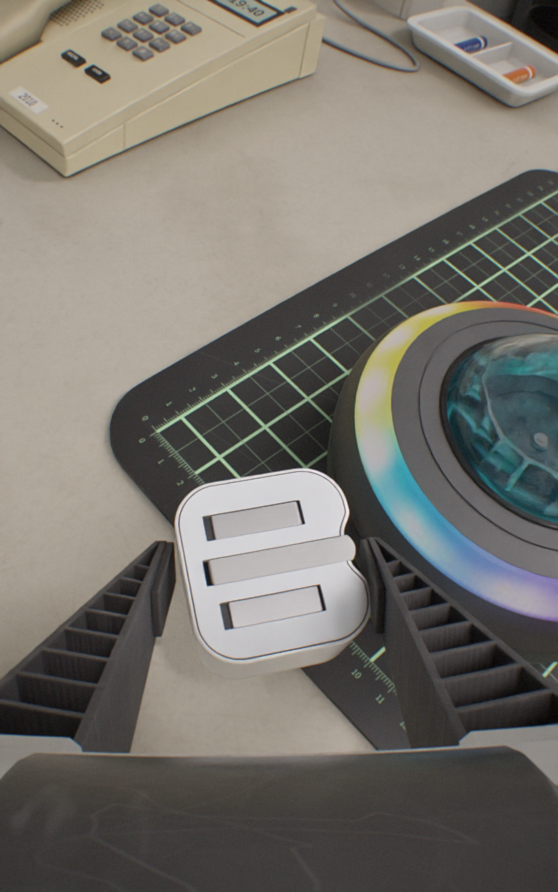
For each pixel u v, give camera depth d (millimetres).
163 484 306
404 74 519
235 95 455
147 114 411
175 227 393
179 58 415
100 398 328
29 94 399
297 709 267
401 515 238
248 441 322
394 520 239
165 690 264
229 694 267
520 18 1853
